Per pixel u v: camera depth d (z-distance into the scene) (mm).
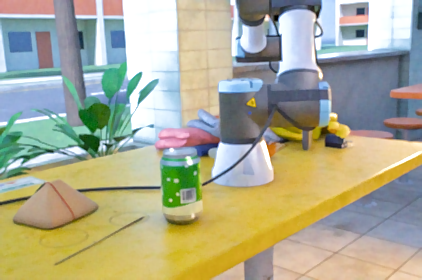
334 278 2153
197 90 2561
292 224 801
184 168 756
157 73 2567
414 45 4635
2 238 755
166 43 2481
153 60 2571
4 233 776
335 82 3811
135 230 765
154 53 2556
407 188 3378
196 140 1250
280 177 1029
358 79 4088
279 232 775
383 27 4712
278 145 1322
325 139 1301
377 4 4712
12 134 2145
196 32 2508
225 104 971
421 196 3198
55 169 1178
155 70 2574
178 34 2419
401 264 2259
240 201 884
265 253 1270
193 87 2537
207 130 1269
